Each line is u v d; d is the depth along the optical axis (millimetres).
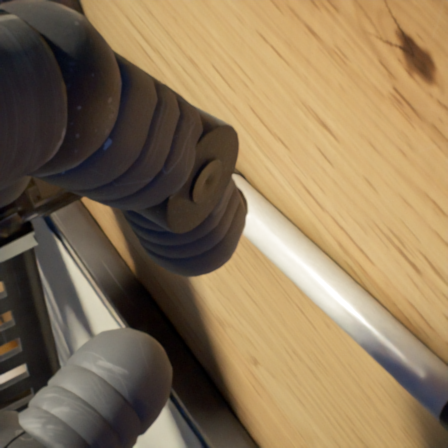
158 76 297
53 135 132
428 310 229
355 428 293
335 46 212
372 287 246
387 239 230
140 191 159
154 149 154
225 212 184
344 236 246
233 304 330
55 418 187
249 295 315
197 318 366
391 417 270
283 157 254
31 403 192
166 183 161
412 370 229
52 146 133
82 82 135
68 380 191
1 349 691
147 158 153
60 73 133
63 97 132
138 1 285
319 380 299
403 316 240
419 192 211
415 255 223
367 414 282
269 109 249
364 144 220
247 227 265
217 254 188
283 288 291
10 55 127
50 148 133
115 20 305
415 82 195
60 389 190
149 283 395
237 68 253
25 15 136
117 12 301
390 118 207
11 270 526
